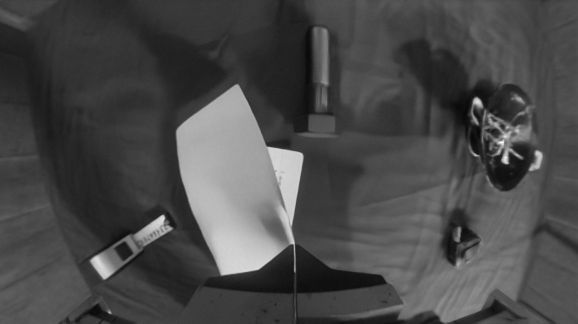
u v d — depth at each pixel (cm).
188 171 19.1
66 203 23.4
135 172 22.5
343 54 20.5
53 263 21.2
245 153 15.9
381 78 20.9
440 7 18.9
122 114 21.3
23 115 19.2
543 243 24.9
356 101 21.4
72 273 24.3
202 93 21.1
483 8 18.5
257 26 19.9
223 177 17.1
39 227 20.4
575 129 18.1
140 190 22.9
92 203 23.4
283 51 20.5
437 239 24.3
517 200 23.7
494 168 18.7
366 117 21.7
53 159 22.1
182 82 20.9
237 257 18.2
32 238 18.7
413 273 25.2
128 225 23.8
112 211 23.5
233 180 16.4
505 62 19.9
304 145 22.1
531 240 25.5
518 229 24.8
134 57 20.1
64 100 20.6
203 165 18.3
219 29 19.9
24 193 18.8
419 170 22.6
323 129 17.3
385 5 19.3
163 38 19.8
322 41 17.6
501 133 17.9
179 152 19.9
